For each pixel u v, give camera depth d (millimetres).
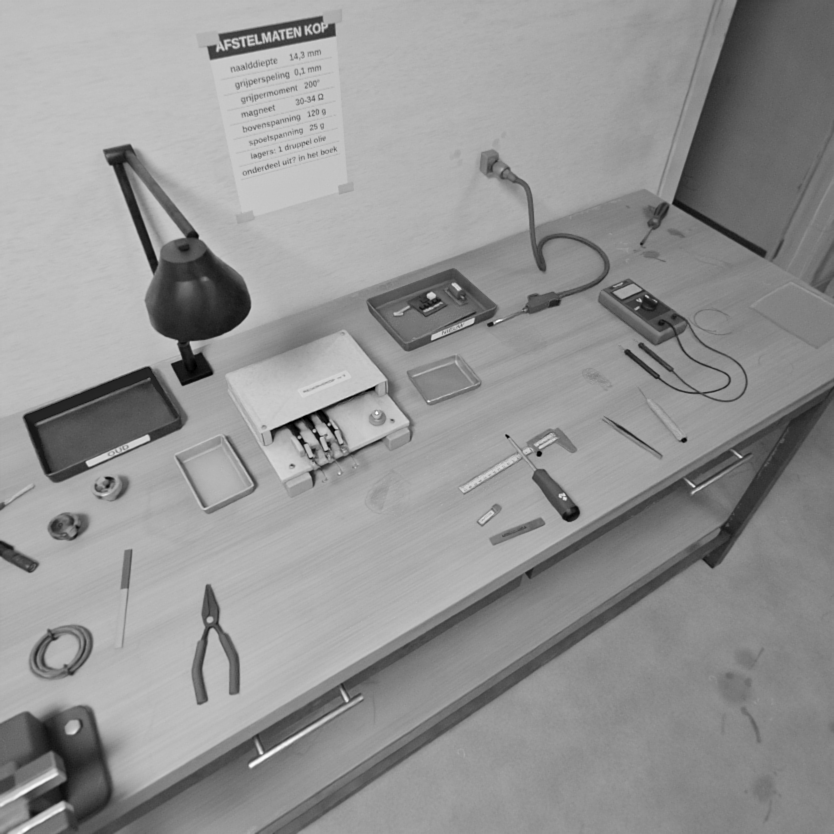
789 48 2309
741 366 1234
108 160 951
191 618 884
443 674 1531
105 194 1009
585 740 1622
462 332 1298
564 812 1515
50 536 969
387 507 1011
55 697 812
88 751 757
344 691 917
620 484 1046
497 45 1218
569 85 1373
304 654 852
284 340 1276
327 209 1244
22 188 942
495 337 1289
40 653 839
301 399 1059
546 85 1340
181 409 1147
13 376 1115
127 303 1144
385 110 1177
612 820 1505
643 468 1069
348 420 1077
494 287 1401
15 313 1050
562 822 1501
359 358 1128
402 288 1352
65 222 1003
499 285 1406
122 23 882
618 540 1784
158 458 1072
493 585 943
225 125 1040
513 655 1563
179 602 900
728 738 1629
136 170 908
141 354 1224
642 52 1425
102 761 754
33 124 900
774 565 1962
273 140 1099
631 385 1201
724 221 2801
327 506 1011
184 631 871
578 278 1427
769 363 1246
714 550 1909
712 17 1461
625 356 1255
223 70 987
